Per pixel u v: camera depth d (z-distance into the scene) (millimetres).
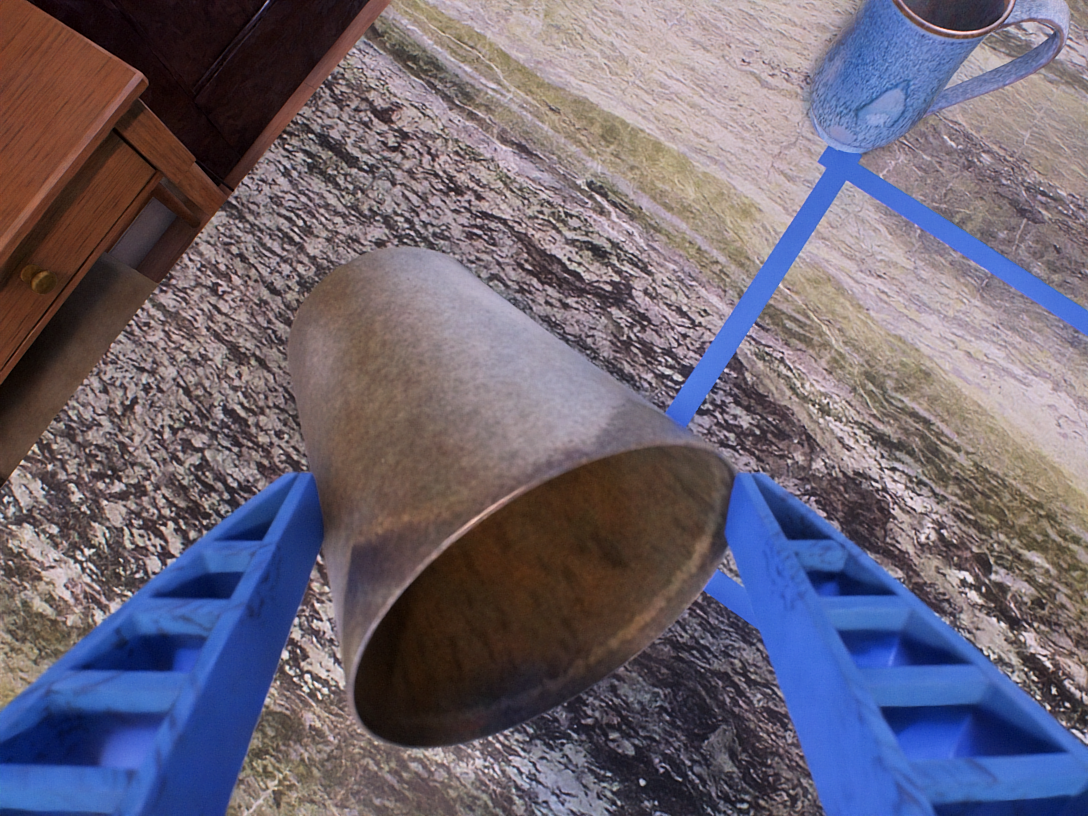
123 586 429
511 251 463
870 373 447
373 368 128
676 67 485
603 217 467
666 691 416
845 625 90
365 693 118
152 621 87
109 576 430
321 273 462
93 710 77
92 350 907
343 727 414
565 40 490
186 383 451
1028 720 73
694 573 149
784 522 113
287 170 475
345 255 464
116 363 453
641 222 466
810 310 455
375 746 412
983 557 427
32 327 766
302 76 1474
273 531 102
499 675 152
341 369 135
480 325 132
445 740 134
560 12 494
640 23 491
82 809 66
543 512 174
